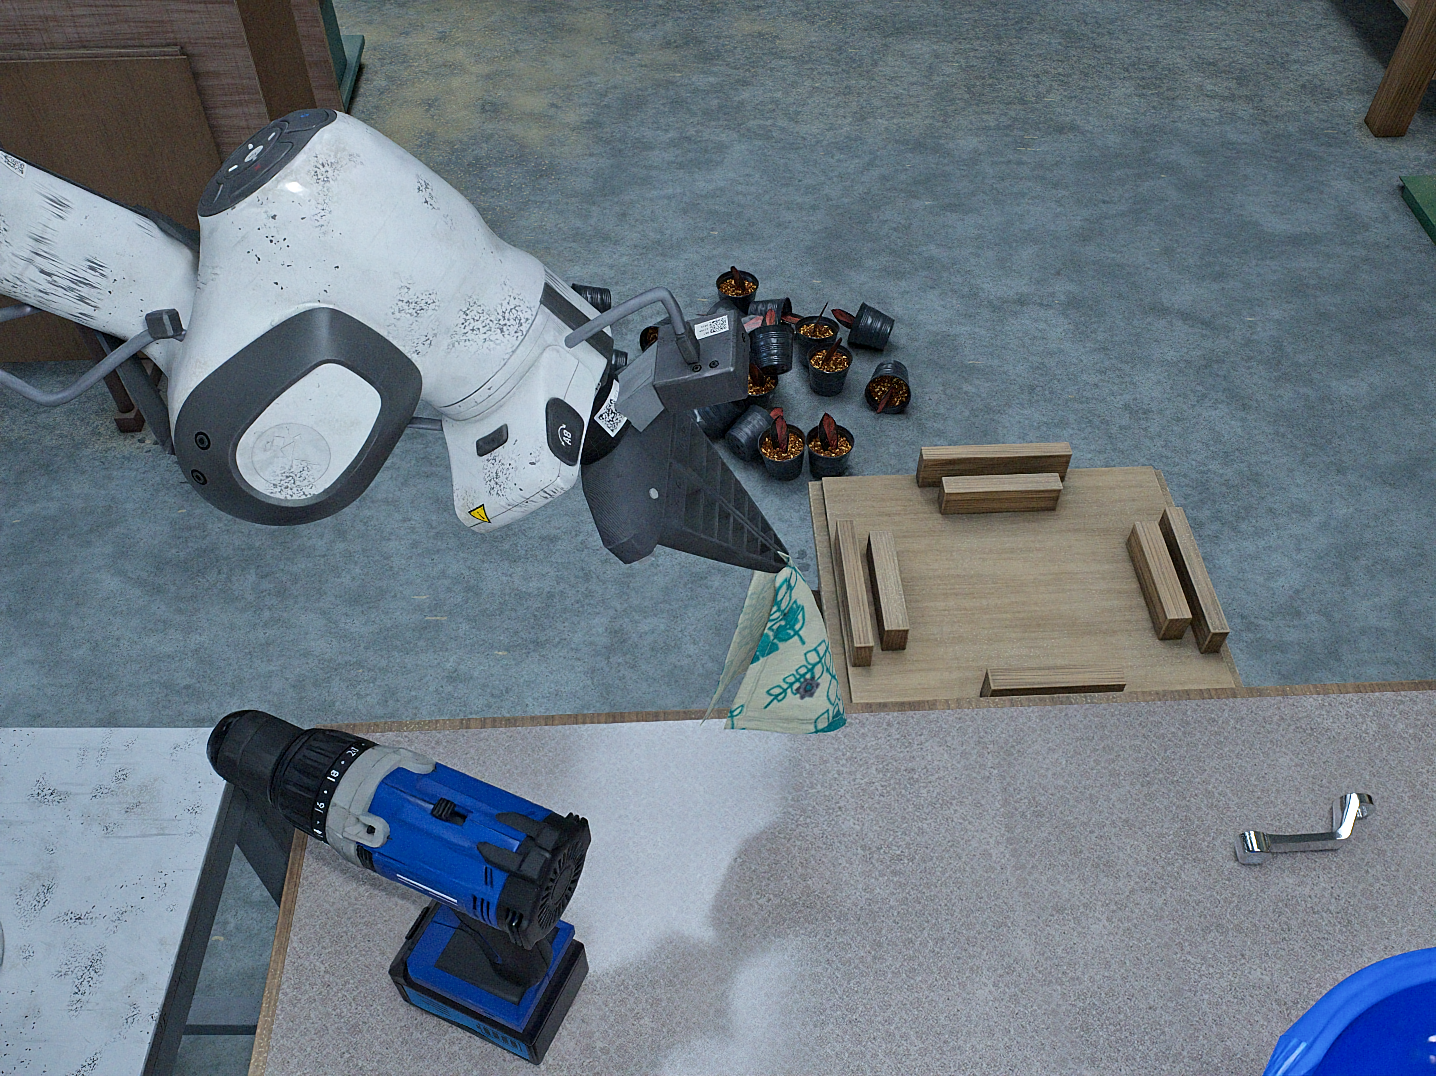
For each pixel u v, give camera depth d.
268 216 0.499
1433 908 0.912
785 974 0.881
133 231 0.587
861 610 1.329
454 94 3.162
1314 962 0.886
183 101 2.071
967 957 0.889
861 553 1.433
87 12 1.979
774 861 0.937
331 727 1.014
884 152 2.989
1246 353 2.515
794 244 2.753
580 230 2.787
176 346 0.573
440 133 3.045
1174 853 0.940
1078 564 1.422
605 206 2.847
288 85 2.308
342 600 2.108
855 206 2.846
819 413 2.403
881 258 2.720
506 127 3.062
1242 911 0.911
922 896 0.918
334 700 1.978
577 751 0.999
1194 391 2.442
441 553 2.175
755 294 2.549
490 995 0.787
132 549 2.182
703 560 2.164
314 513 0.562
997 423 2.385
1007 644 1.349
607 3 3.474
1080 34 3.358
